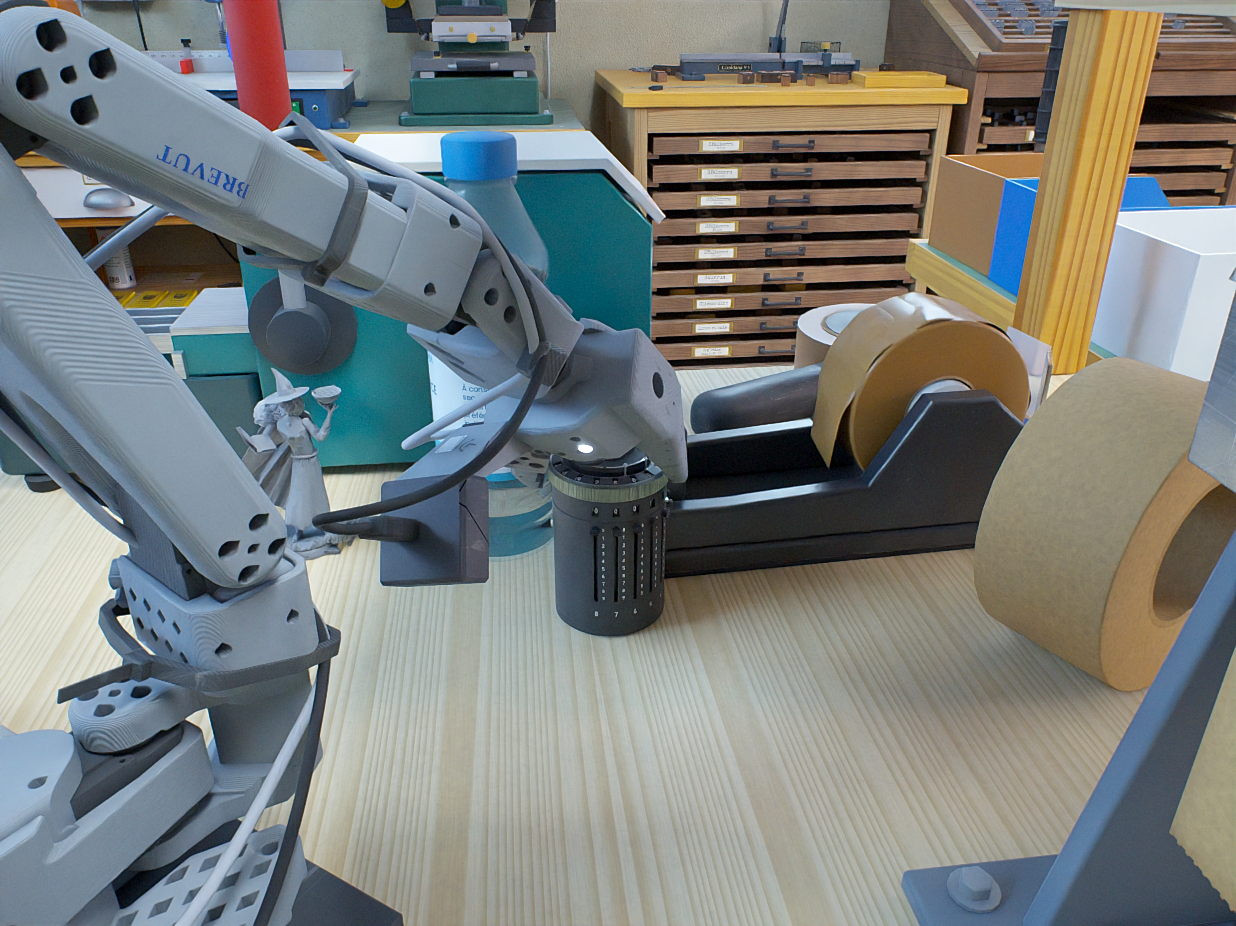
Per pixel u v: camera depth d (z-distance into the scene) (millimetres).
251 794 299
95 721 259
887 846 350
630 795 371
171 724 273
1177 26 2357
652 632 464
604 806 366
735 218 2324
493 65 2107
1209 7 539
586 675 435
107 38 194
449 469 336
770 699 421
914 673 437
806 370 647
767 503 494
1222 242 861
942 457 501
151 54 2169
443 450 354
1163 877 299
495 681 431
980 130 2324
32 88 192
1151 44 663
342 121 2124
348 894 299
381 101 2578
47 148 234
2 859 226
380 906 296
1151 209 852
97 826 249
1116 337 805
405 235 267
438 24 2147
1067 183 701
